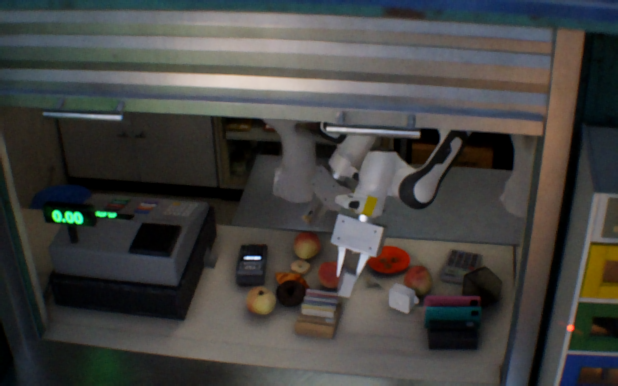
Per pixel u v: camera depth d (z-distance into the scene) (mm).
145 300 2530
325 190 2718
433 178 2391
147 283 2518
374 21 1731
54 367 2391
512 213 3001
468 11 763
